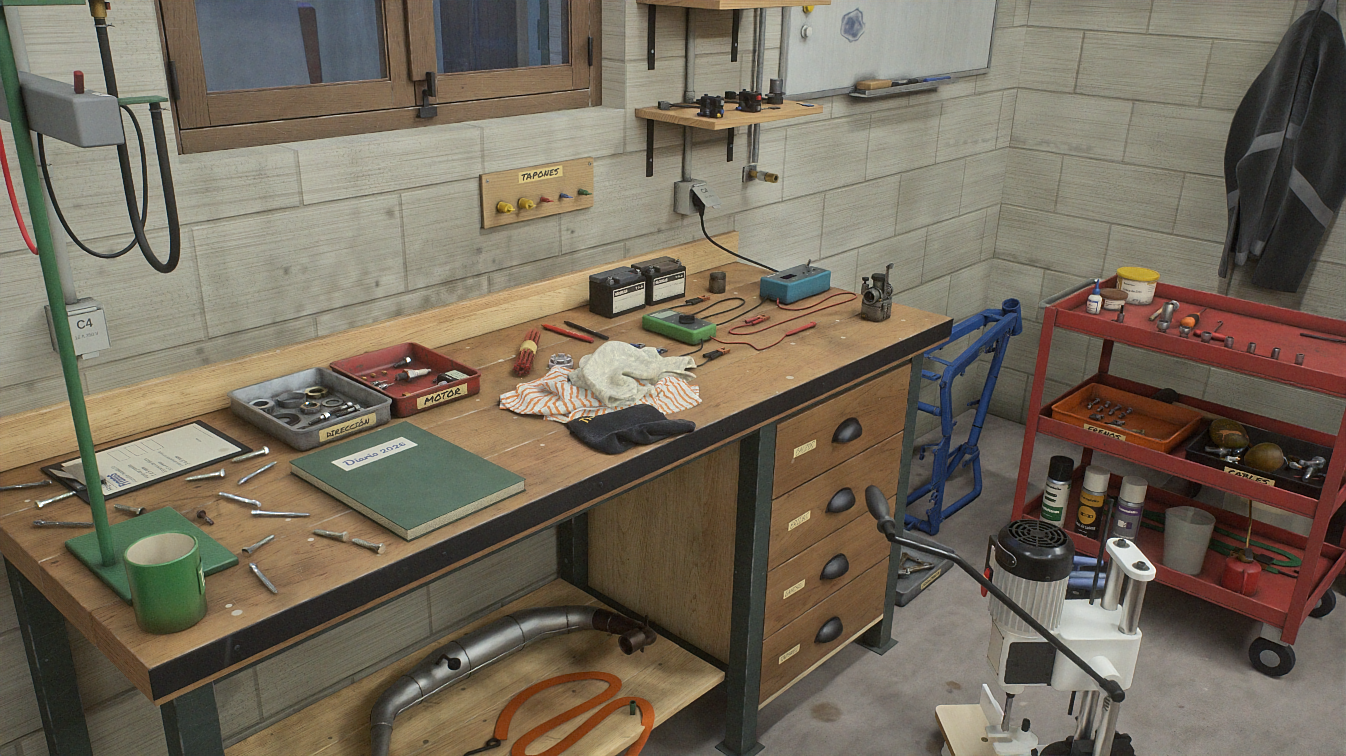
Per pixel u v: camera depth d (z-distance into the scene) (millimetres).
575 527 2613
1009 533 2075
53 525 1530
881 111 3211
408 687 2188
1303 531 3259
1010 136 3852
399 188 2075
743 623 2287
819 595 2467
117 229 1721
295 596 1388
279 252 1931
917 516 3442
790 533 2297
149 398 1813
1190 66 3404
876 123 3209
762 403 2008
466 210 2204
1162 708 2611
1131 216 3644
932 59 3308
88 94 1149
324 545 1503
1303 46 3107
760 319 2411
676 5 2309
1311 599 2698
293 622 1374
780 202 2971
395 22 2052
